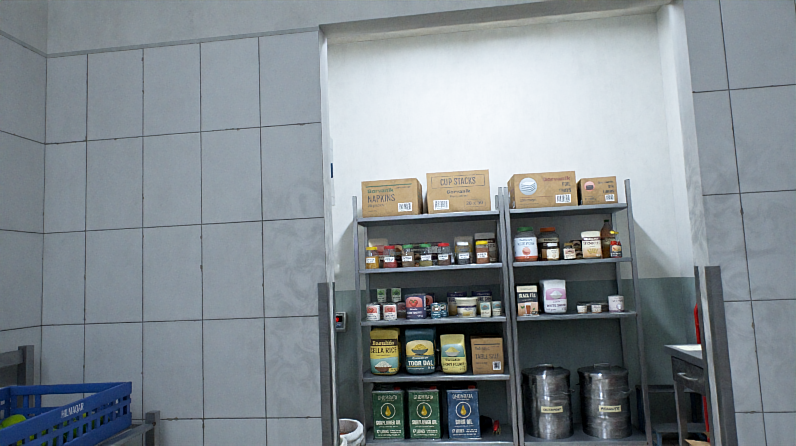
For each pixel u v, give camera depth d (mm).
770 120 1495
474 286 4213
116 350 1677
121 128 1742
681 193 3933
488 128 4310
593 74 4243
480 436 3743
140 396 1654
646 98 4176
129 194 1718
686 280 3929
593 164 4182
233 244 1660
